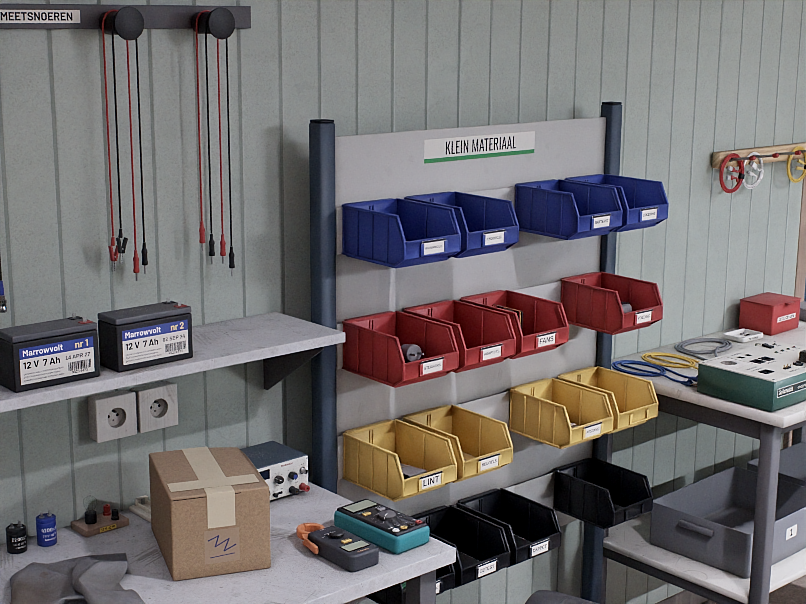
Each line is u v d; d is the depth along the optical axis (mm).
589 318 2997
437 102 2839
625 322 2927
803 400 3019
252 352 2329
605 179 3083
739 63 3560
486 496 2995
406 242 2437
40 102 2226
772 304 3641
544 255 3016
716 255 3641
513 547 2814
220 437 2603
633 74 3266
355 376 2689
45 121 2238
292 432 2726
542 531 2943
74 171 2291
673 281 3529
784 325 3688
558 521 3222
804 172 3797
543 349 2800
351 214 2549
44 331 2076
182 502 2140
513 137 2878
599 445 3250
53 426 2350
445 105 2856
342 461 2685
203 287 2515
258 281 2599
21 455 2318
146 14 2323
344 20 2630
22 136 2215
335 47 2627
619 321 2930
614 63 3209
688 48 3397
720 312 3703
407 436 2738
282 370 2589
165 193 2422
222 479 2217
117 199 2356
